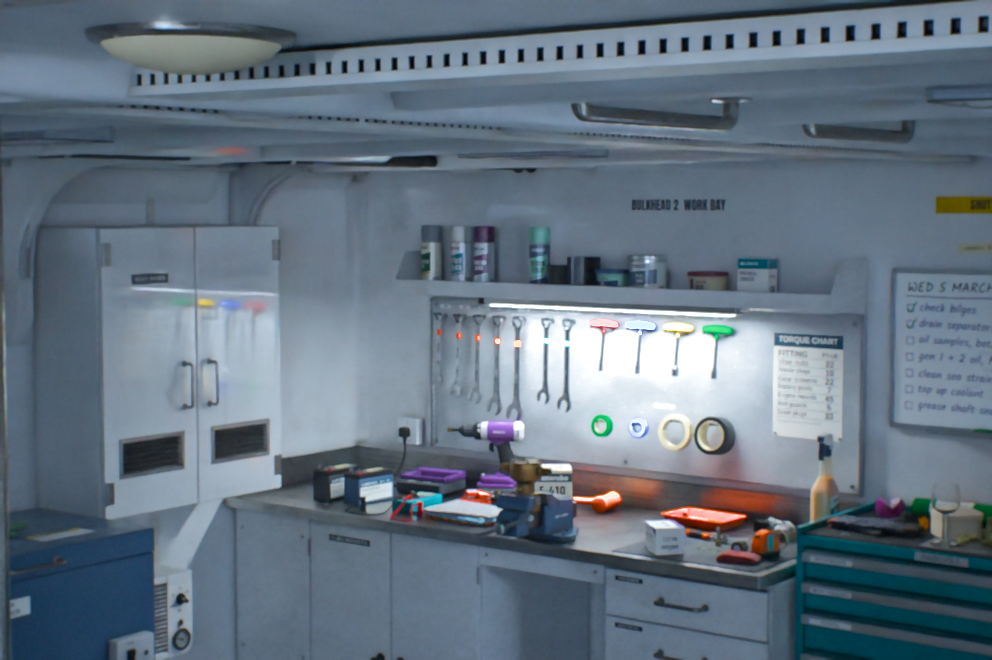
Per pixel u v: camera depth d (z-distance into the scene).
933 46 1.197
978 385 4.346
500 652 4.759
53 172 4.352
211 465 4.750
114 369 4.454
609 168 4.999
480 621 4.680
